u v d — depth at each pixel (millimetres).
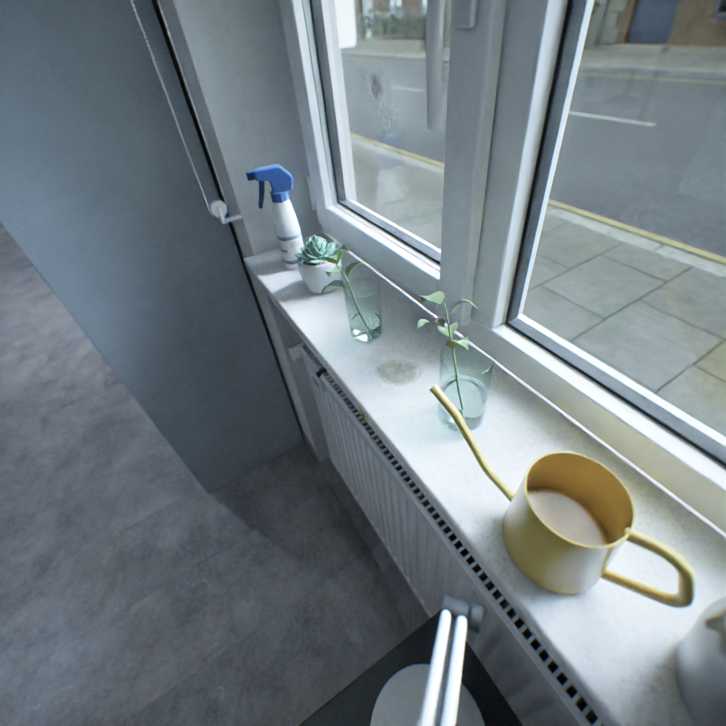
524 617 380
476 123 437
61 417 2004
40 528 1557
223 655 1190
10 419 2027
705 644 283
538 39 365
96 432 1907
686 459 418
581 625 363
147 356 1137
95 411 2014
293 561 1375
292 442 1711
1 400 2143
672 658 340
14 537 1539
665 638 351
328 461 1665
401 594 1268
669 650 344
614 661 342
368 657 1154
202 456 1470
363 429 865
